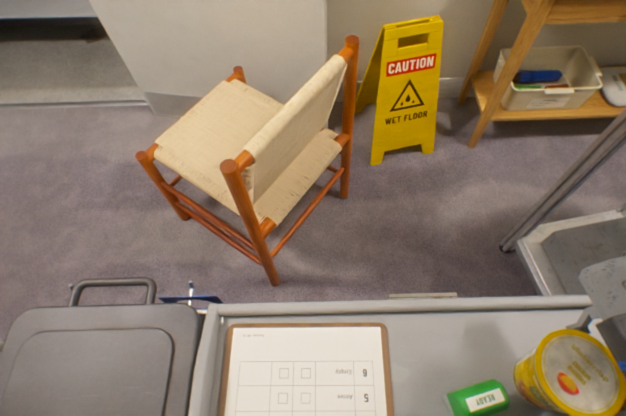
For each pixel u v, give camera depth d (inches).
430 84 60.85
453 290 59.15
